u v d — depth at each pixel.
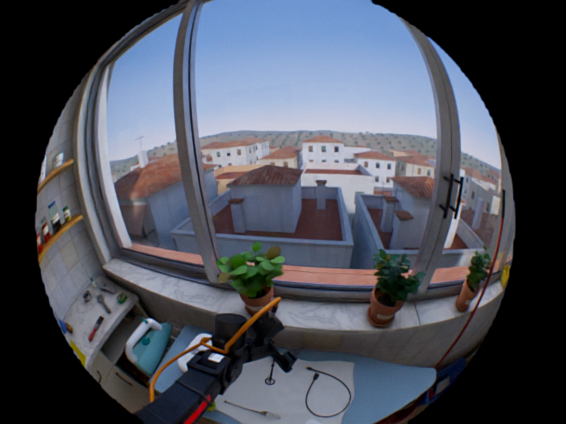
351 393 0.377
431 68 0.237
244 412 0.349
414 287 0.407
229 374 0.244
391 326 0.477
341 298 0.614
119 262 0.865
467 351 0.568
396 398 0.294
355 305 0.588
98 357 0.385
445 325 0.481
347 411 0.316
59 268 0.507
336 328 0.517
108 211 0.824
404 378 0.358
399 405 0.255
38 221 0.281
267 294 0.546
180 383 0.182
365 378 0.416
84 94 0.402
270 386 0.442
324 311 0.585
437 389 0.462
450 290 0.496
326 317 0.561
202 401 0.166
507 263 0.336
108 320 0.575
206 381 0.203
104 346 0.557
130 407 0.323
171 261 0.814
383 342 0.576
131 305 0.717
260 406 0.373
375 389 0.364
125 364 0.797
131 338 0.438
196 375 0.212
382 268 0.452
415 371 0.362
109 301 0.689
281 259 0.473
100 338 0.457
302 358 0.533
